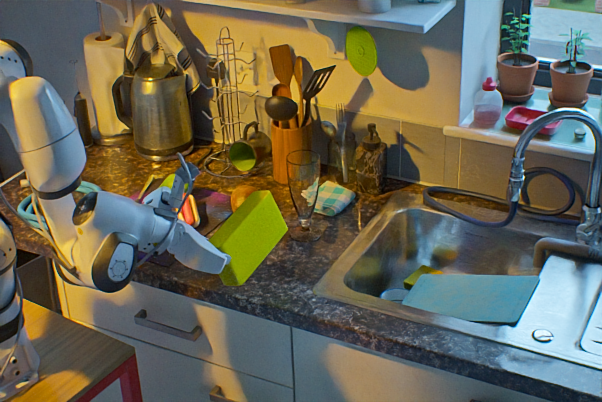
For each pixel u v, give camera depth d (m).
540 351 1.838
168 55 2.532
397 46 2.294
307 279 2.081
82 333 2.141
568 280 2.038
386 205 2.332
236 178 2.486
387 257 2.287
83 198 1.785
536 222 2.242
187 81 2.552
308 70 2.441
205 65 2.585
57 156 1.675
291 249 2.186
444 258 2.339
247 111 2.580
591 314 1.943
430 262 2.359
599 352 1.842
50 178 1.691
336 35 2.329
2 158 3.141
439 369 1.894
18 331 1.962
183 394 2.297
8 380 1.982
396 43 2.292
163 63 2.560
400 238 2.338
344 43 2.346
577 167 2.213
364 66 2.241
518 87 2.383
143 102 2.509
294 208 2.344
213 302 2.075
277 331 2.054
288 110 2.260
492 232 2.251
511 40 2.372
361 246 2.182
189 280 2.094
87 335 2.134
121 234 1.773
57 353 2.083
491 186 2.340
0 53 1.699
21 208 2.351
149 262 2.161
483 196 2.338
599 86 2.424
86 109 2.619
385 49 2.312
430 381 1.919
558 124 2.231
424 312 1.960
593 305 1.965
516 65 2.388
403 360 1.926
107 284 1.764
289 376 2.100
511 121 2.258
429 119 2.344
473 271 2.314
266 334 2.073
